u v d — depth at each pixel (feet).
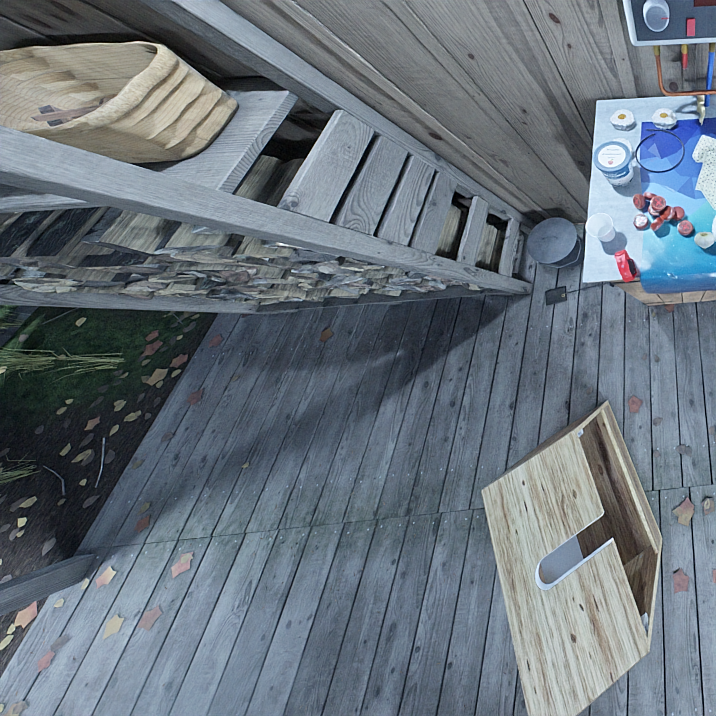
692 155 2.384
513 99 2.607
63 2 1.661
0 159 1.120
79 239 2.266
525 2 1.878
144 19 1.794
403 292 4.657
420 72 2.283
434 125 2.798
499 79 2.400
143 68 1.846
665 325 4.714
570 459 2.882
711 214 2.148
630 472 3.731
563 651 2.346
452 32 2.014
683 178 2.286
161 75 1.677
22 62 1.742
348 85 2.340
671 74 2.491
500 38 2.080
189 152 1.824
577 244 4.618
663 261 1.979
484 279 3.802
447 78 2.352
